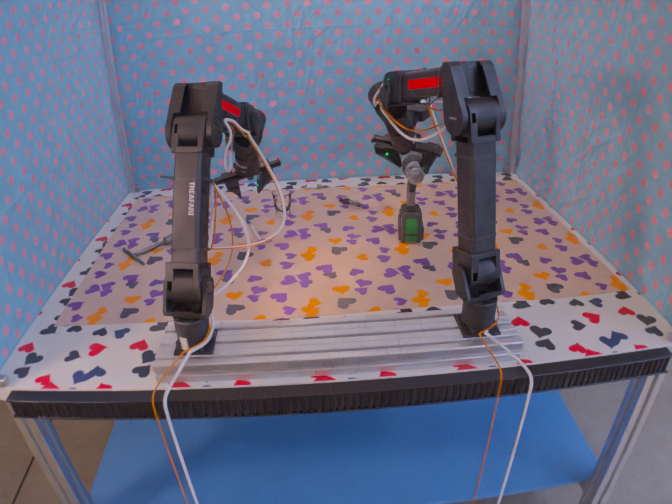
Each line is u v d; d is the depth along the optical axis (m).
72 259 1.243
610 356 0.886
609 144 1.148
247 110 1.059
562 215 1.428
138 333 0.990
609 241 1.183
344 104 1.635
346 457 1.295
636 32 0.977
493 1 1.502
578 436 1.306
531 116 1.584
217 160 1.693
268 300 1.089
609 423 1.628
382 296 1.091
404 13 1.508
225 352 0.873
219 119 0.856
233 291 1.124
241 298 1.098
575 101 1.291
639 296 1.052
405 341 0.889
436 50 1.569
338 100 1.627
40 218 1.083
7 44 0.921
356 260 1.232
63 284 1.165
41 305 1.067
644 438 1.547
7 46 0.922
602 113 1.164
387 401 0.861
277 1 1.467
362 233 1.364
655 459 1.462
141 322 1.023
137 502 1.158
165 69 1.536
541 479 1.192
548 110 1.459
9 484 1.425
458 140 0.826
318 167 1.731
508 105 1.668
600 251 1.228
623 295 1.059
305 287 1.132
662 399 1.699
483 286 0.902
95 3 1.380
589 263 1.188
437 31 1.540
